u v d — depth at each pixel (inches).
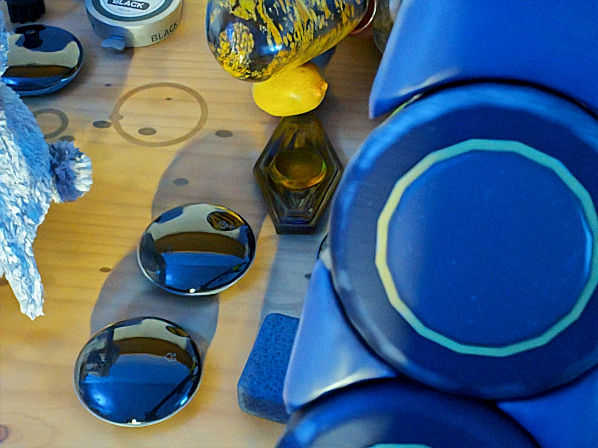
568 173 6.97
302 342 7.86
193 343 26.49
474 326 7.17
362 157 7.28
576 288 7.03
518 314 7.10
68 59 33.28
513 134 7.02
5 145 26.28
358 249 7.35
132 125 32.34
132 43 34.51
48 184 28.32
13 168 26.60
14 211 24.52
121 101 33.03
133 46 34.60
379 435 7.50
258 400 24.98
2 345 27.19
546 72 7.09
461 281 7.11
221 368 26.71
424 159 7.14
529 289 7.04
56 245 29.31
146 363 25.78
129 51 34.55
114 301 28.07
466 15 7.12
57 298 28.14
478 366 7.33
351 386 7.78
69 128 32.27
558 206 6.94
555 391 7.44
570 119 6.96
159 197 30.44
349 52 34.46
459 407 7.43
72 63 33.27
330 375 7.69
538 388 7.32
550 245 6.98
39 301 25.65
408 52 7.30
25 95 33.07
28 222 27.18
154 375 25.60
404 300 7.26
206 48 34.63
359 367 7.63
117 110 32.77
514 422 7.58
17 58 33.08
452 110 7.08
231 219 28.91
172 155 31.51
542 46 7.06
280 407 24.90
